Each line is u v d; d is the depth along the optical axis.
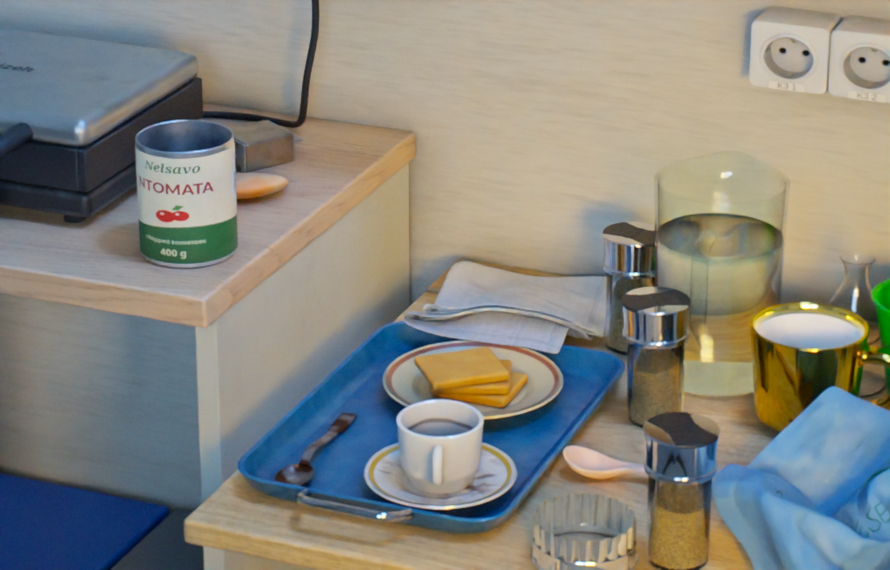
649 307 1.945
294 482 1.891
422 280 2.326
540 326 2.094
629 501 1.872
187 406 2.478
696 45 2.142
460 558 1.795
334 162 2.199
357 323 2.214
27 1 2.388
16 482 2.509
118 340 2.483
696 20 2.134
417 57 2.249
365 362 2.075
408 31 2.243
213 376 1.973
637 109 2.183
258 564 2.093
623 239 2.072
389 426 1.980
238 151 2.176
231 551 1.843
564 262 2.262
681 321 1.947
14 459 2.585
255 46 2.309
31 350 2.529
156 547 2.387
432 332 2.096
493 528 1.823
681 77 2.157
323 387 2.012
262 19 2.297
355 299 2.202
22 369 2.541
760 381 1.960
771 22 2.063
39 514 2.448
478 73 2.231
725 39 2.130
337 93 2.293
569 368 2.070
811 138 2.130
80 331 2.497
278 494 1.866
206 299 1.930
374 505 1.832
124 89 2.097
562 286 2.220
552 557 1.767
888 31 2.037
